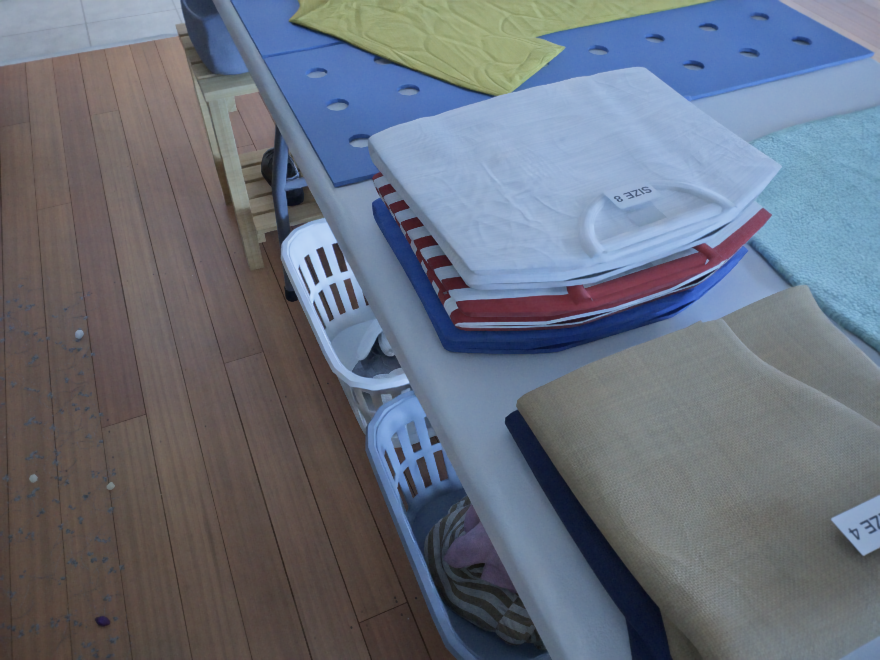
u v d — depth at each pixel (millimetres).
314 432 1277
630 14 765
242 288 1529
